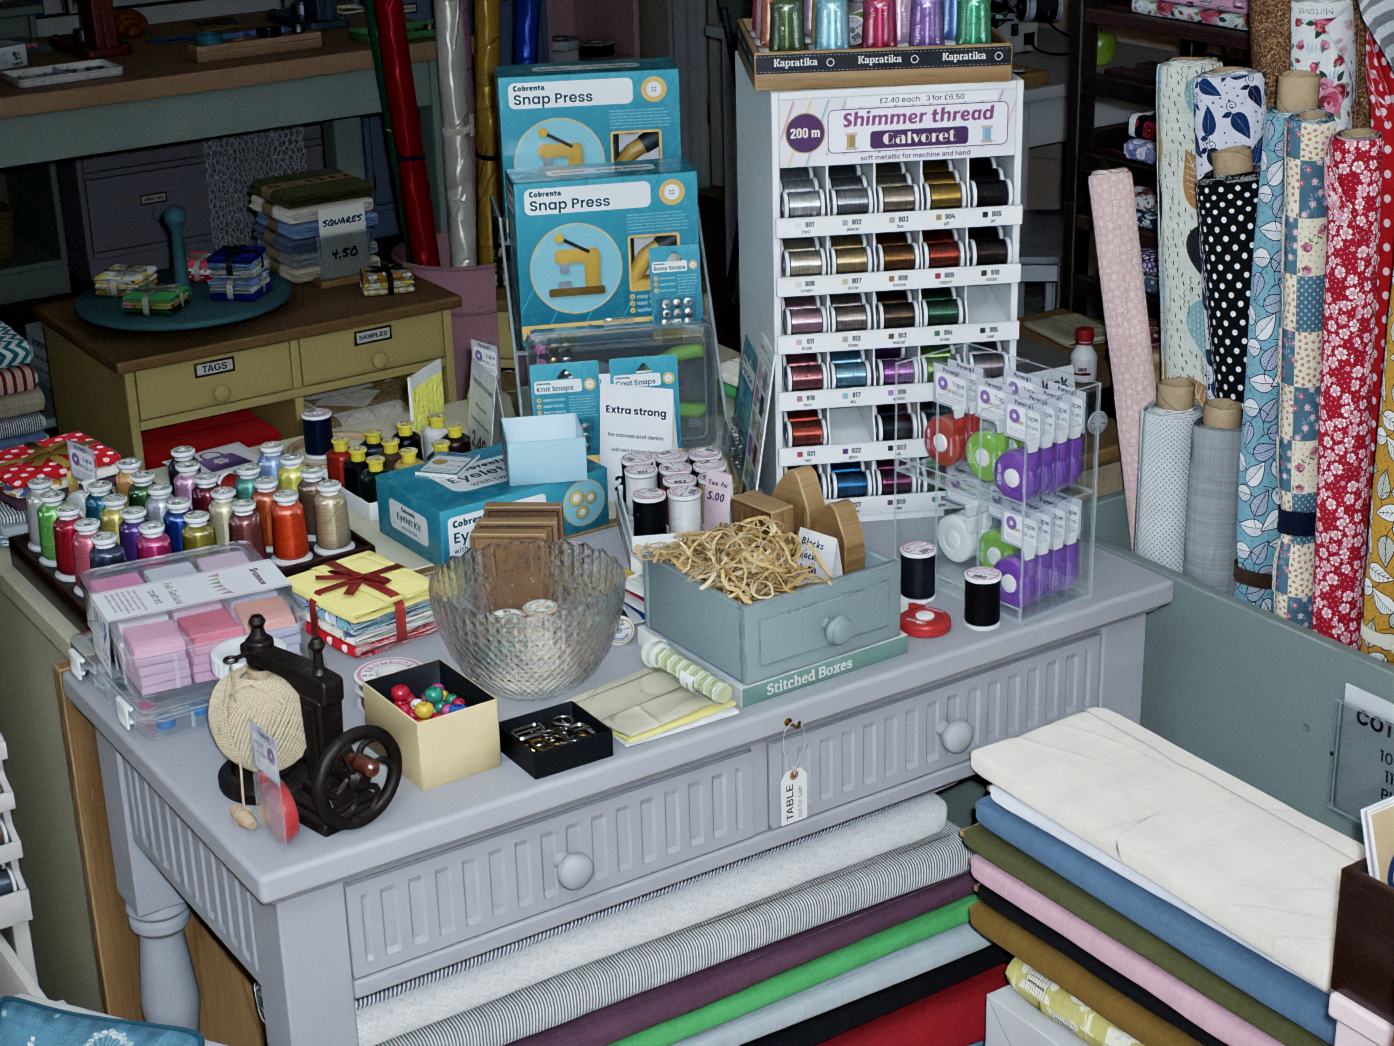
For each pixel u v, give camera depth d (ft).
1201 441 8.145
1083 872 6.930
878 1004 7.904
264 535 7.918
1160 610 8.414
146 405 13.472
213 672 6.663
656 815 6.829
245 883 6.130
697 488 7.906
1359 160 7.141
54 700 7.945
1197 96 8.327
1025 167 16.410
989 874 7.317
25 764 8.530
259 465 8.058
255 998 8.089
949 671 7.240
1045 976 7.174
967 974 8.128
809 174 8.007
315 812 6.249
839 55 7.694
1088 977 7.020
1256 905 6.353
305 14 16.282
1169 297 8.863
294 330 13.801
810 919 7.754
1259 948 6.276
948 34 7.947
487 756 6.548
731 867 7.588
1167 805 6.899
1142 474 8.462
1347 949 5.189
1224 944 6.496
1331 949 6.138
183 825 6.790
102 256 20.887
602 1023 7.337
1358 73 8.508
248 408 14.739
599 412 8.844
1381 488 7.482
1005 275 7.992
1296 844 6.659
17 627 8.155
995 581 7.311
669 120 9.119
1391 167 8.081
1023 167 16.400
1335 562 7.697
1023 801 7.092
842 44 7.738
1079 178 11.417
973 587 7.324
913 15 7.743
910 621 7.343
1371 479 8.447
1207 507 8.213
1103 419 9.674
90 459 7.984
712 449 8.276
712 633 6.983
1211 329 8.285
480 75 14.518
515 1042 7.243
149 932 7.469
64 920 8.572
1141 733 7.342
